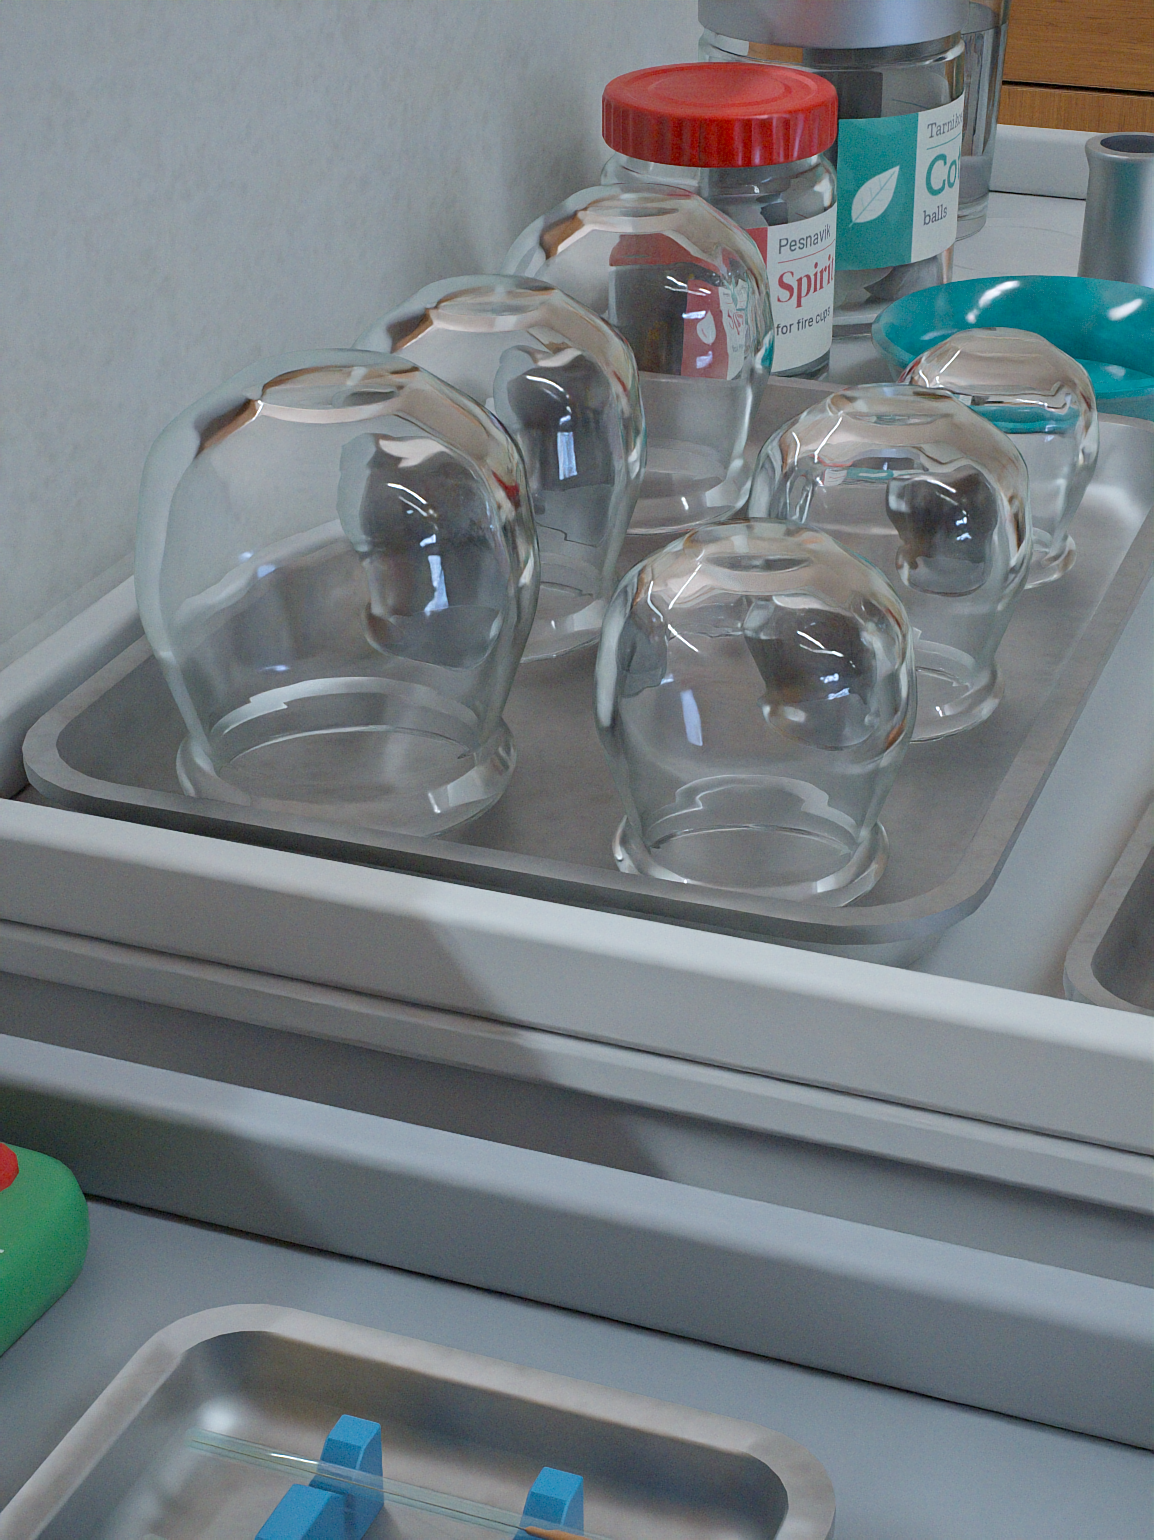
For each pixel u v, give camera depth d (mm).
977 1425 419
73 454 688
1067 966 509
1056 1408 415
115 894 539
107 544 710
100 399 696
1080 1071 477
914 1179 508
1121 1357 407
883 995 486
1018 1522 401
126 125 686
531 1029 518
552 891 524
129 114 687
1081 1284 413
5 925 554
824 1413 422
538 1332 439
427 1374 406
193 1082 462
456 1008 520
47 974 554
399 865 534
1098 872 569
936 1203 509
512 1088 533
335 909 521
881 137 837
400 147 832
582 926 506
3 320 650
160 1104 457
